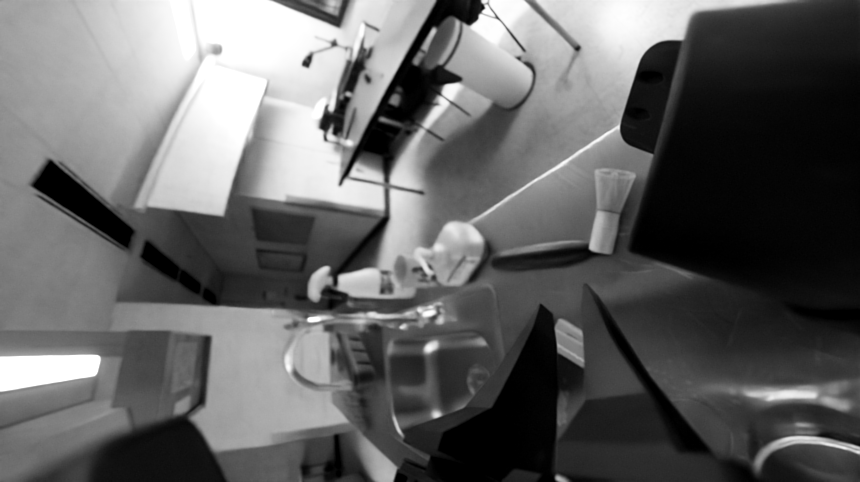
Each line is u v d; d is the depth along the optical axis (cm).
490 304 51.2
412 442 7.9
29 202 89.0
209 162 208.3
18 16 70.0
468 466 7.3
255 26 222.6
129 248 174.9
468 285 58.1
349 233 383.3
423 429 8.0
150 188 170.5
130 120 152.4
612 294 31.2
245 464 406.7
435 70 138.3
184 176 192.1
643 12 96.8
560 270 38.9
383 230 365.7
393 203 345.4
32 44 77.5
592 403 5.4
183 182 190.2
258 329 218.2
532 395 9.3
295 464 451.7
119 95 135.8
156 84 173.5
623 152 31.4
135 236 193.8
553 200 41.4
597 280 33.3
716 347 20.6
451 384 87.1
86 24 99.3
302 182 297.2
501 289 49.5
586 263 35.1
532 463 8.0
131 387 71.6
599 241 30.8
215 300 469.0
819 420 11.3
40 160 91.5
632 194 30.1
